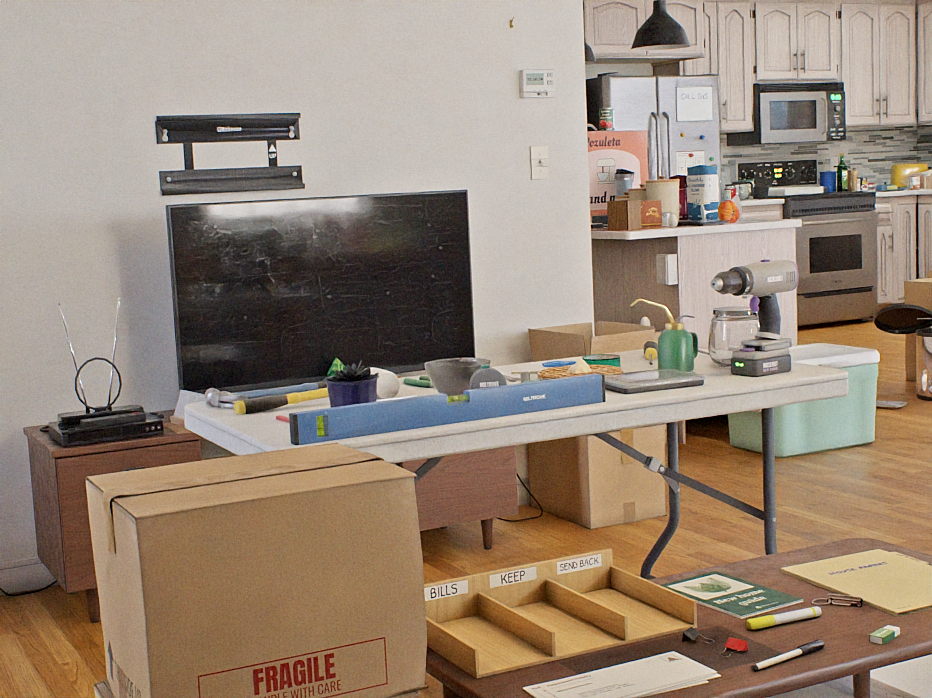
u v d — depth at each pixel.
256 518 1.848
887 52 10.034
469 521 4.205
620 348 4.507
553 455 4.659
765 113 9.501
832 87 9.906
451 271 4.361
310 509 1.882
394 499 1.942
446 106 4.604
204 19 4.209
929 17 10.017
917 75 10.191
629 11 8.665
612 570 2.405
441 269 4.345
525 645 2.141
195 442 3.791
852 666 2.031
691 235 5.733
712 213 6.356
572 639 2.158
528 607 2.327
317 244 4.149
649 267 5.906
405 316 4.302
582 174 4.868
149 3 4.130
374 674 1.949
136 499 1.876
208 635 1.834
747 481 5.069
